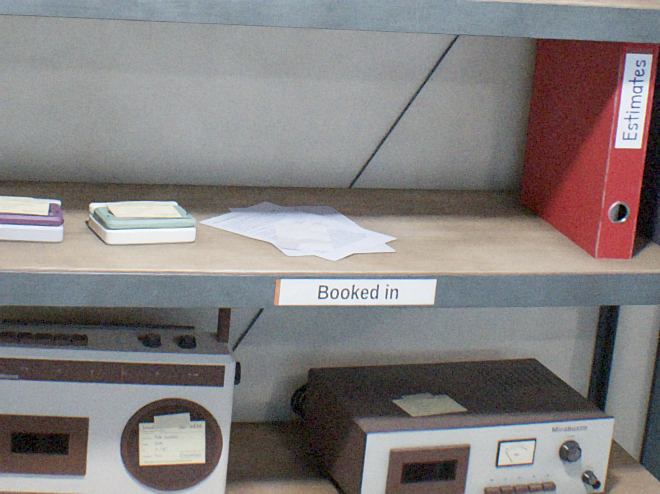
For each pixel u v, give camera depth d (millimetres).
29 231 2029
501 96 2466
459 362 2422
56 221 2033
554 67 2329
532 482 2222
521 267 2103
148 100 2341
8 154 2307
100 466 2140
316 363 2470
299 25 1959
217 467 2165
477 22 2011
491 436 2188
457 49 2437
